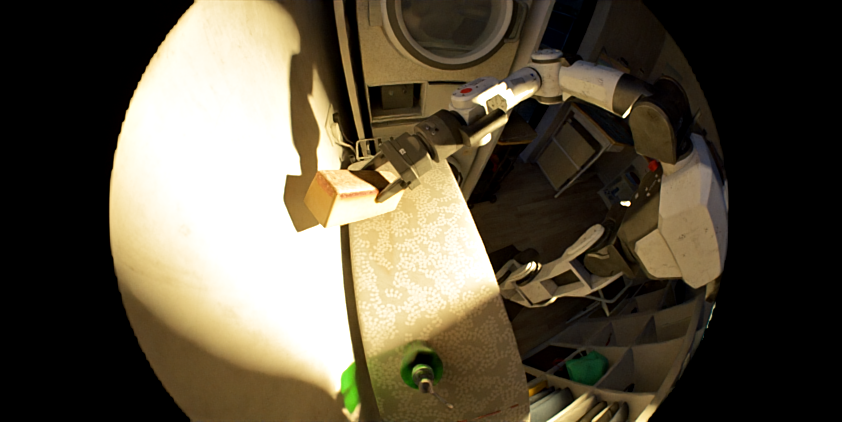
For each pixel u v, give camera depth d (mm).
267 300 146
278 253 188
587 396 332
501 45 449
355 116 600
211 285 83
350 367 292
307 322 209
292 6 185
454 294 409
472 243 478
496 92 287
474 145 368
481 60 497
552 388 529
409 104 729
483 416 255
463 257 457
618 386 311
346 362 284
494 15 411
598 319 898
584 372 493
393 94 670
